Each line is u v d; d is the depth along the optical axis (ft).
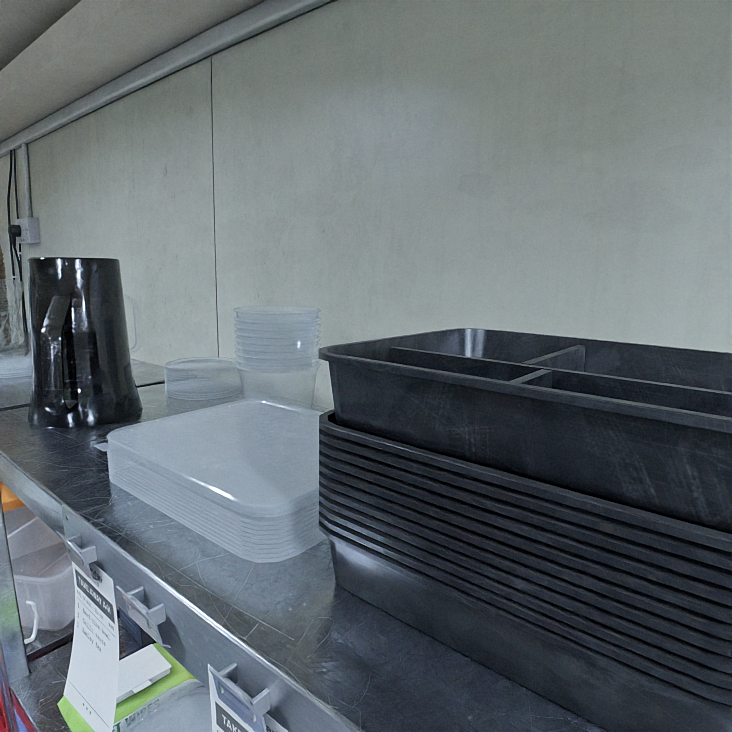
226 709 0.890
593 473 0.642
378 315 2.313
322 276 2.503
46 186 4.626
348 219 2.349
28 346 4.041
